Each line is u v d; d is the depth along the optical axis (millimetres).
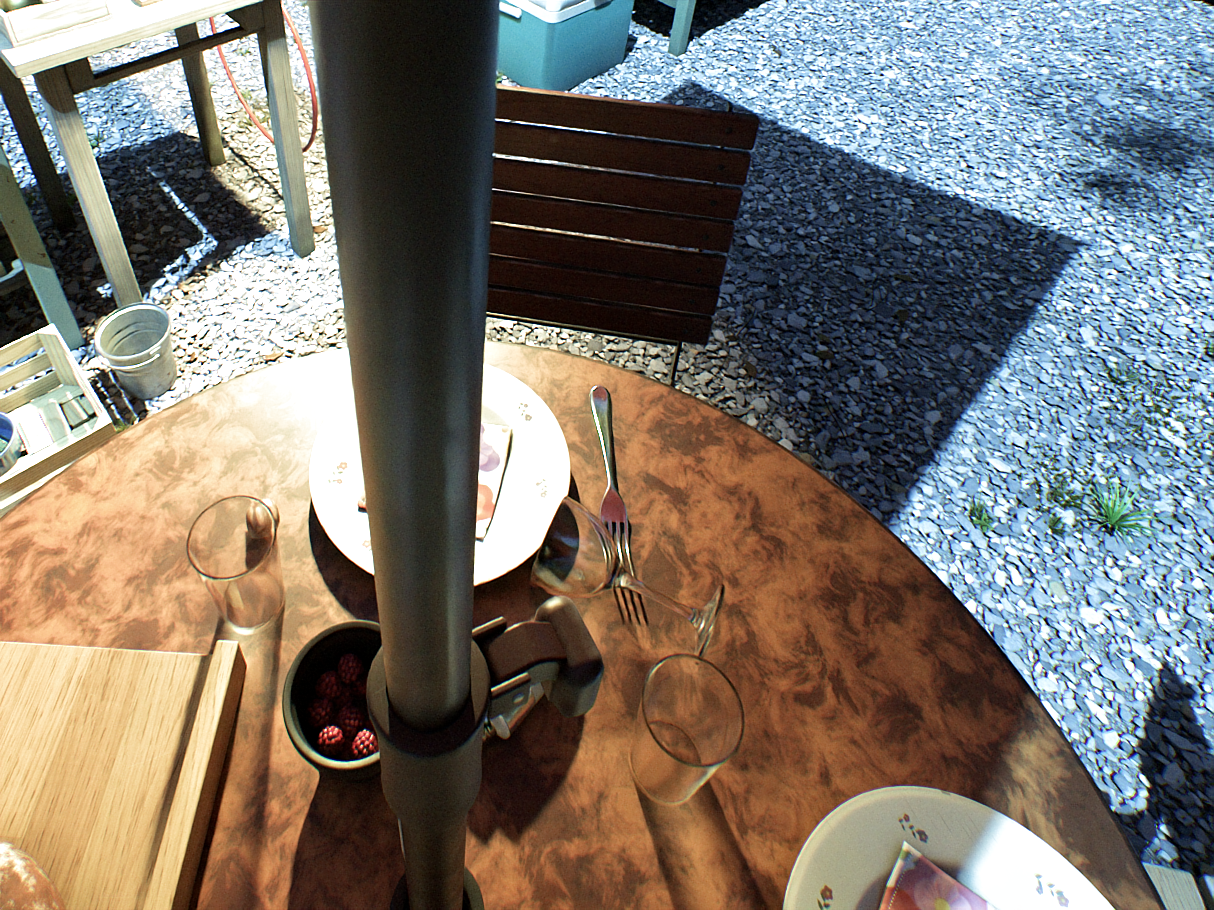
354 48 120
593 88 2718
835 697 660
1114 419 1748
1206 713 1307
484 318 170
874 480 1611
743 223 2194
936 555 1501
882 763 626
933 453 1661
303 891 562
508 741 633
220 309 1923
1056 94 2728
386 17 115
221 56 2185
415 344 159
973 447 1686
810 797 608
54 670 651
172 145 2437
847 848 567
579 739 635
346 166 136
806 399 1756
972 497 1603
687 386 1786
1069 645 1387
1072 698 1329
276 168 2361
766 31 3026
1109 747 1268
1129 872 577
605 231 1094
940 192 2307
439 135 129
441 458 185
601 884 568
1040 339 1915
